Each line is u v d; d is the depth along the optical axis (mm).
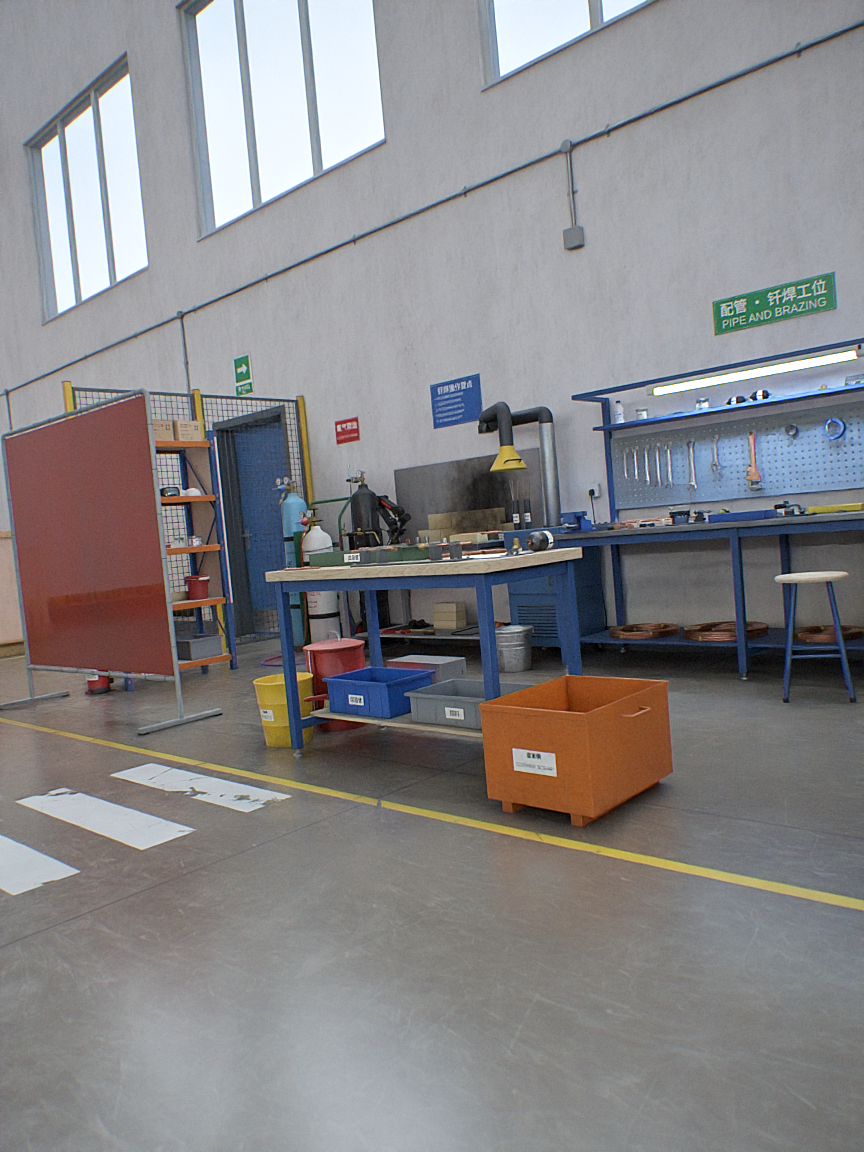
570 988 1695
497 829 2620
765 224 4898
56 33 10135
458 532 6508
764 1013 1549
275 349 7967
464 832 2621
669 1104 1334
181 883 2412
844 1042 1443
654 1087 1377
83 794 3415
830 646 4042
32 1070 1571
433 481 6801
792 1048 1441
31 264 11155
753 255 4963
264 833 2772
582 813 2559
